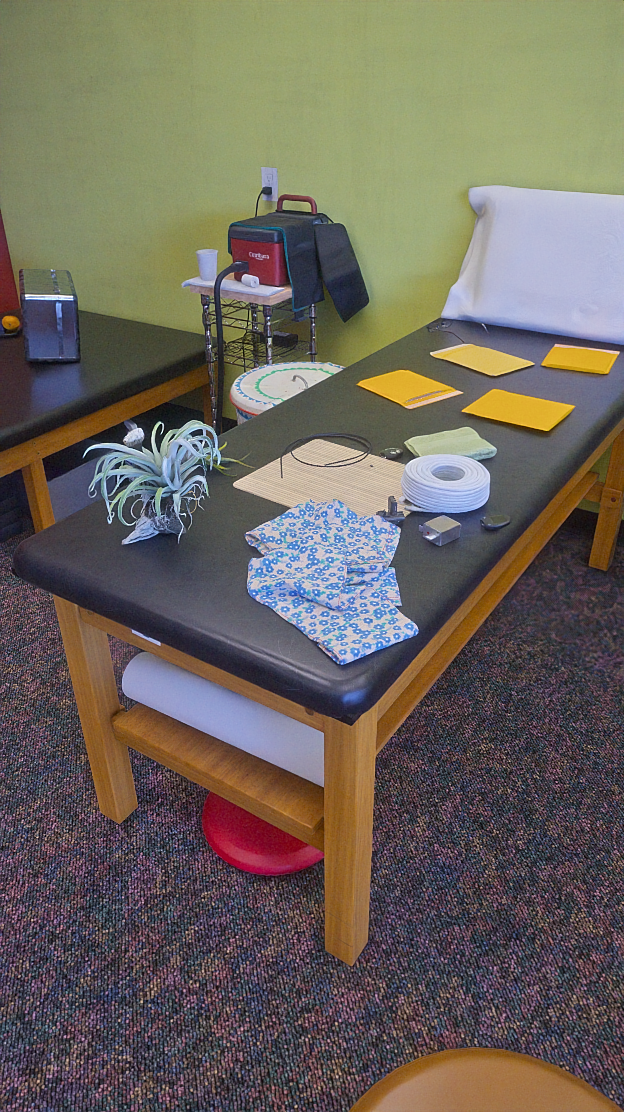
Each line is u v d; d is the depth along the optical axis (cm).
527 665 233.4
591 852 178.6
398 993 152.2
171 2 293.2
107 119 332.7
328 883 147.4
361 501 158.2
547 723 213.1
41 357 313.2
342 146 281.5
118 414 304.5
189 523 152.2
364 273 298.7
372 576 132.9
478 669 232.2
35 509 289.6
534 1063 89.3
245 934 162.8
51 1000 151.9
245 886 172.3
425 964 157.0
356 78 268.2
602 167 239.5
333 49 268.2
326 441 183.0
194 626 125.7
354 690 113.4
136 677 167.1
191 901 169.4
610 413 198.5
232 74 292.5
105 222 358.6
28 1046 144.8
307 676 115.5
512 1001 150.7
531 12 231.9
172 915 166.7
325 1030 146.6
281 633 123.0
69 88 336.4
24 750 207.0
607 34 224.1
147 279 359.8
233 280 292.5
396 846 180.5
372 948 160.0
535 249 245.4
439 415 196.3
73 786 196.6
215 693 160.2
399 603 128.7
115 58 317.3
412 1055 142.8
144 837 183.4
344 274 283.6
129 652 240.7
